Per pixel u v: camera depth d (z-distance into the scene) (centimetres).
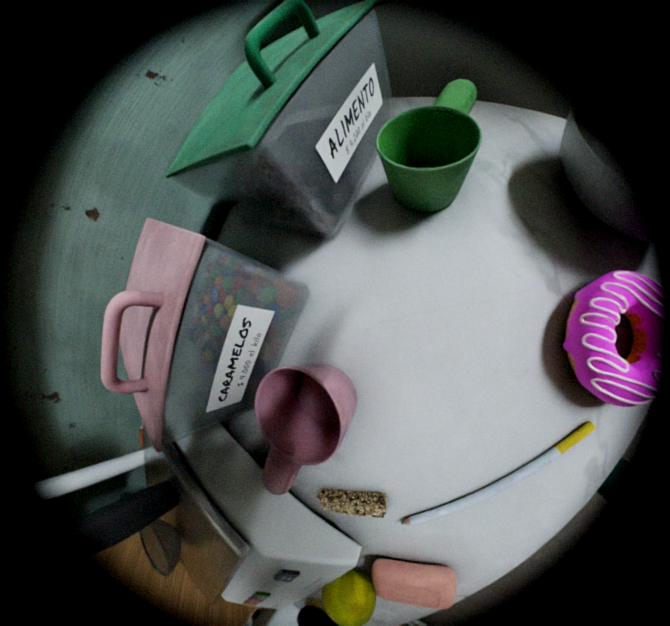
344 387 13.9
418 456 13.4
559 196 9.1
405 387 14.6
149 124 12.9
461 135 9.6
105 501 22.6
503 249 11.7
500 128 11.0
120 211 15.7
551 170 9.2
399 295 15.5
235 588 11.7
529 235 10.6
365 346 16.4
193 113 15.8
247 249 24.6
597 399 7.3
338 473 16.4
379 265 16.4
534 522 7.7
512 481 9.1
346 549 12.3
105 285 17.6
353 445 16.1
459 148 10.6
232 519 11.9
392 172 11.4
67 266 12.7
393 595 9.5
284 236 21.7
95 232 14.2
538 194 10.0
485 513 10.0
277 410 15.7
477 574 8.5
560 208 9.2
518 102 11.9
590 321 6.7
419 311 14.6
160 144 15.3
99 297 17.4
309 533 13.1
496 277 12.0
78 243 13.0
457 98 8.4
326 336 18.2
